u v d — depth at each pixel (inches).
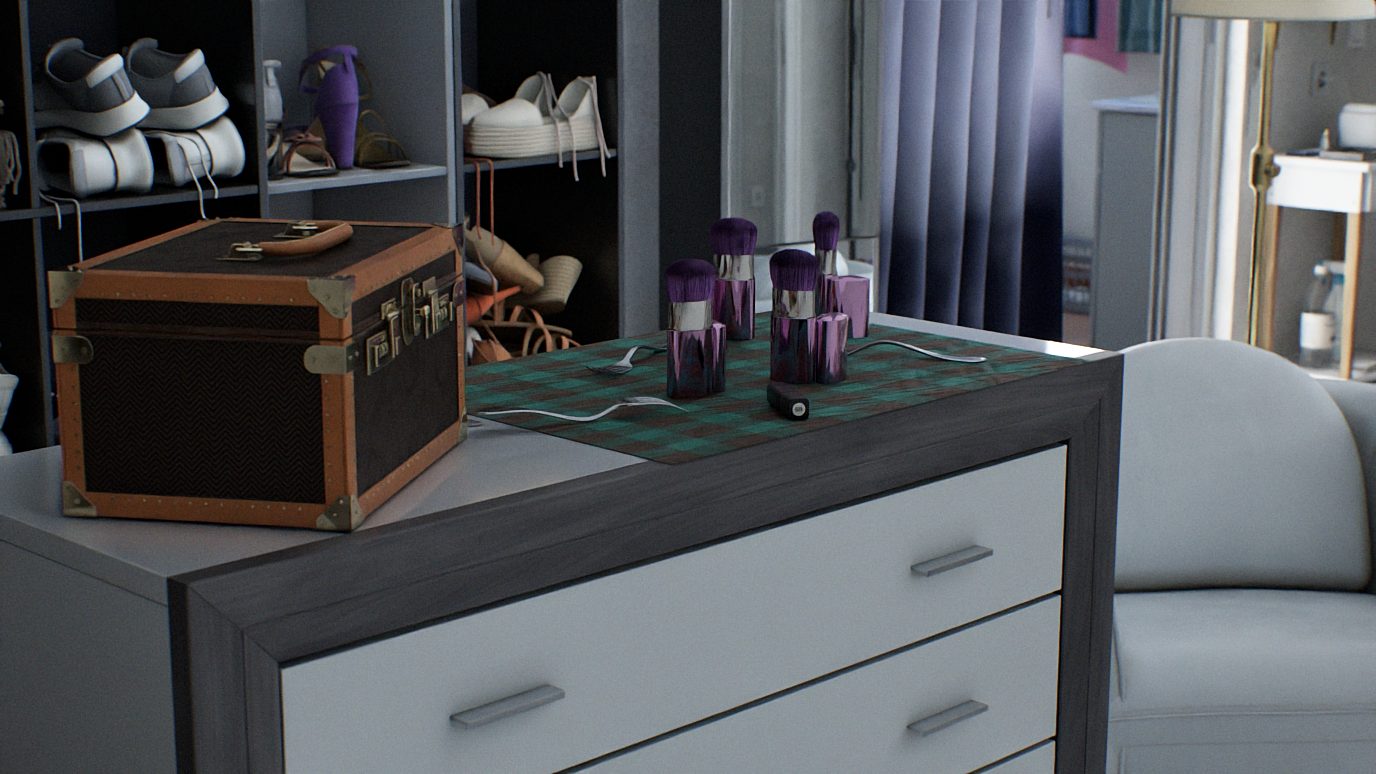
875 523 81.00
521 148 133.44
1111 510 91.34
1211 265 227.65
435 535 65.46
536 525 68.31
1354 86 238.97
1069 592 90.57
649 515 71.82
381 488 66.90
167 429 64.73
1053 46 170.84
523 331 140.73
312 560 62.36
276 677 62.48
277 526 65.02
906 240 160.84
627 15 159.82
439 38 127.75
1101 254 255.34
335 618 63.40
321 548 62.80
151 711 61.83
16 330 112.14
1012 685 88.91
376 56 132.09
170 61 118.59
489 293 136.63
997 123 167.50
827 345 83.88
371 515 66.20
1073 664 91.44
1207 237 226.30
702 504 73.55
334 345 63.14
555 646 70.30
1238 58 222.44
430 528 65.28
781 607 77.93
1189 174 227.09
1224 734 115.35
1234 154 224.42
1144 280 251.80
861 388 83.56
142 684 61.96
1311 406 136.20
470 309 136.80
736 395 82.35
